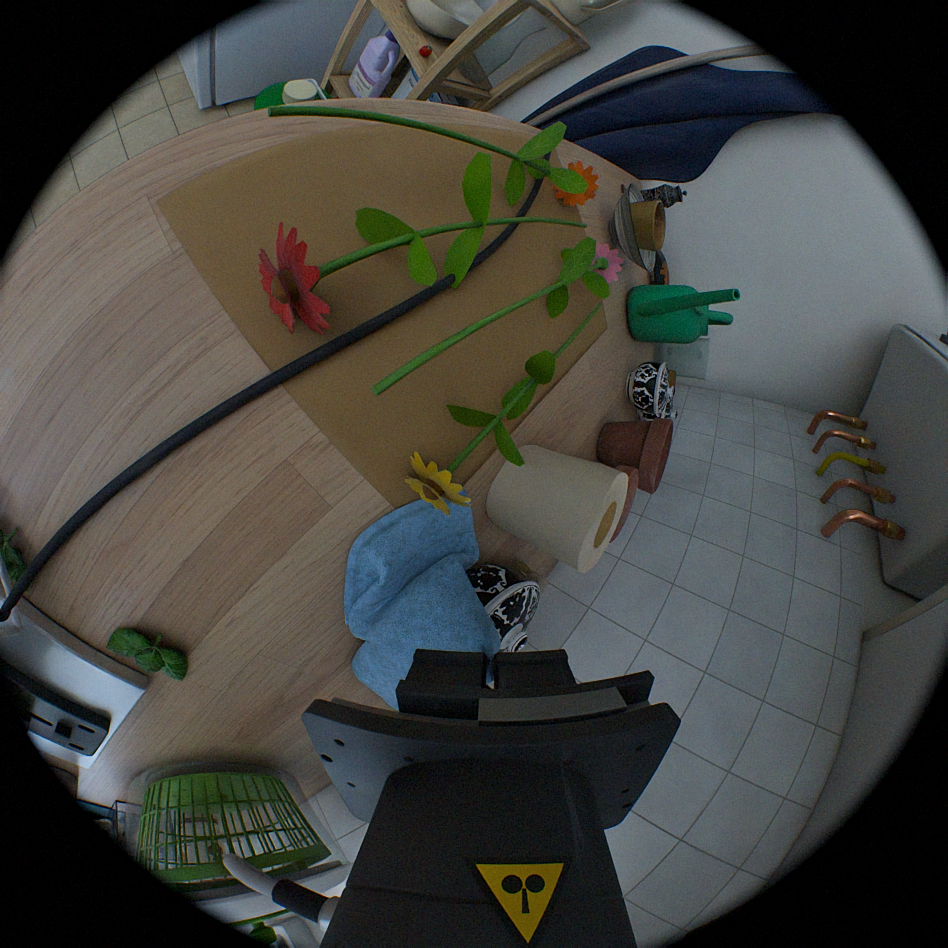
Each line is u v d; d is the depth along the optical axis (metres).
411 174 0.100
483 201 0.097
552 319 0.228
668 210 0.325
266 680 0.130
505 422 0.224
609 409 0.385
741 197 0.185
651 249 0.242
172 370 0.067
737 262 0.295
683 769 0.123
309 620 0.149
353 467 0.147
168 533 0.079
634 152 0.237
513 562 0.309
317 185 0.075
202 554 0.094
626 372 0.406
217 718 0.098
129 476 0.058
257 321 0.088
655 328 0.328
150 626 0.070
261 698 0.127
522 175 0.121
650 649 0.255
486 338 0.183
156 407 0.066
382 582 0.157
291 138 0.051
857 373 0.175
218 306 0.073
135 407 0.058
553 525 0.185
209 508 0.095
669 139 0.171
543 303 0.213
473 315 0.169
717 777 0.092
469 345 0.176
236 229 0.062
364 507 0.159
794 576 0.195
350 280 0.110
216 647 0.102
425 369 0.159
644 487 0.325
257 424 0.104
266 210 0.066
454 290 0.153
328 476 0.138
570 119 0.225
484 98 0.263
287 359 0.105
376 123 0.069
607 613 0.320
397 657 0.159
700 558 0.305
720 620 0.230
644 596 0.312
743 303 0.345
